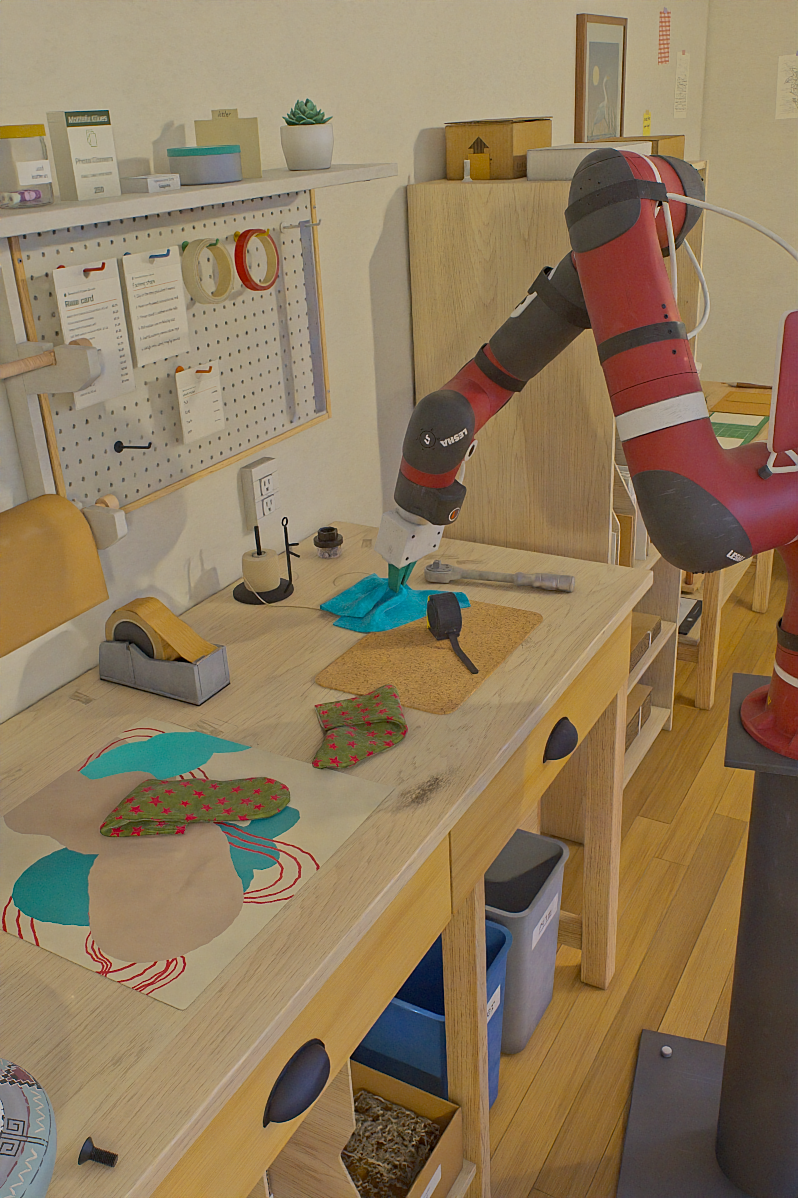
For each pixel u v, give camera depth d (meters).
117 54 1.476
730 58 3.775
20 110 1.354
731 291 4.074
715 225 4.012
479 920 1.473
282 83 1.795
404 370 2.311
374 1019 1.184
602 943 2.130
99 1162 0.843
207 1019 0.978
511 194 2.074
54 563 1.309
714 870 2.492
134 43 1.499
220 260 1.645
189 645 1.511
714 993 2.154
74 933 1.089
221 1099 0.915
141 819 1.232
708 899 2.404
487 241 2.135
